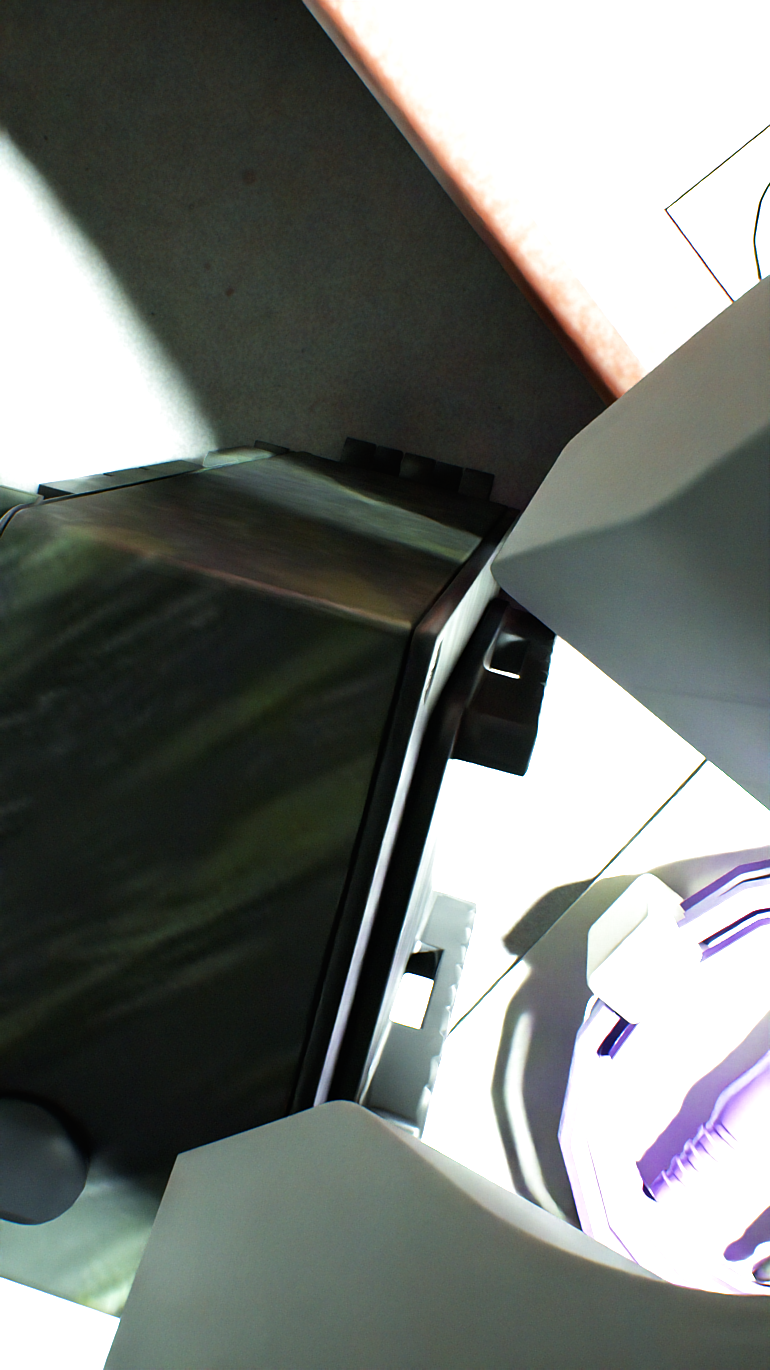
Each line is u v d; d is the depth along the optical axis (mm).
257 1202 70
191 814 139
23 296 279
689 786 274
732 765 111
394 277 265
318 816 137
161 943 143
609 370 157
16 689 140
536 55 151
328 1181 63
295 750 135
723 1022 284
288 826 137
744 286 152
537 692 177
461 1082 297
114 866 142
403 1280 53
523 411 266
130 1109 148
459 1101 298
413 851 158
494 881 288
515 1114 296
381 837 136
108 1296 153
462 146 154
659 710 108
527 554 93
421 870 168
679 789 276
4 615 138
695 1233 295
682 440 78
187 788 138
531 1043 292
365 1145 62
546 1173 298
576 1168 269
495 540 209
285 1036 142
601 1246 70
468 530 212
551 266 155
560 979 288
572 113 151
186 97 265
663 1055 288
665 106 149
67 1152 148
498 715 161
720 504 73
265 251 268
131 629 136
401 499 230
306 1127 69
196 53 263
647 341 155
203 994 143
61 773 141
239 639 134
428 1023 198
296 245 267
